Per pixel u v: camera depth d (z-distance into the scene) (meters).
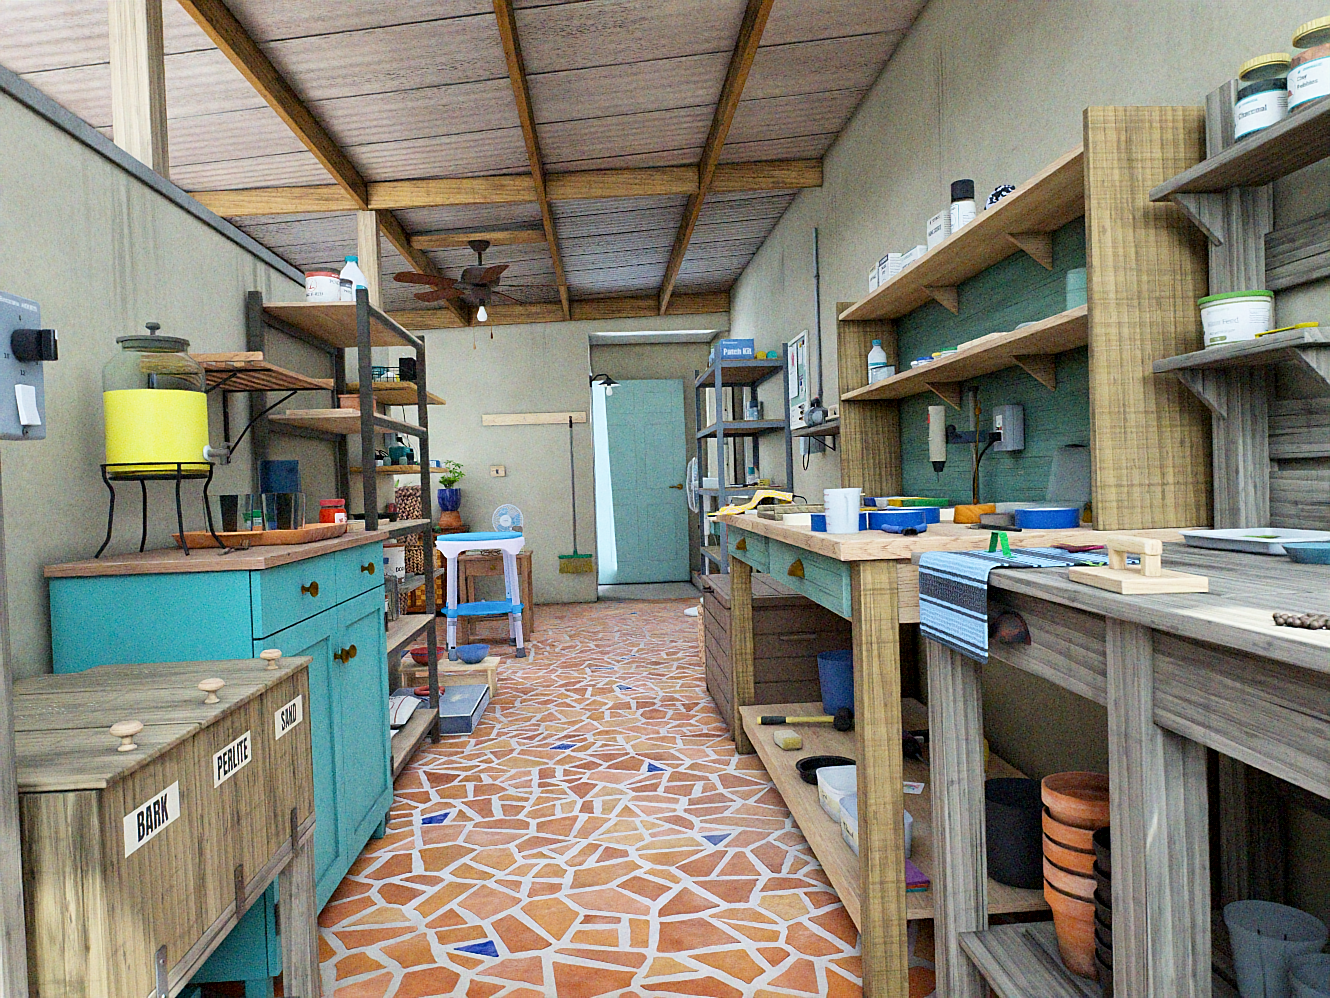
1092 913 1.324
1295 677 0.736
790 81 3.581
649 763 3.269
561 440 7.787
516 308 7.700
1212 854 1.698
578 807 2.851
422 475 3.596
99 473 1.893
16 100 1.661
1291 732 0.742
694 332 7.957
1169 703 0.904
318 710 2.055
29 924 0.956
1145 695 0.932
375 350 4.271
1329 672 0.663
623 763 3.278
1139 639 0.934
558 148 4.125
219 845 1.252
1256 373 1.522
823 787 2.253
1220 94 1.538
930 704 1.554
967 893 1.508
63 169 1.802
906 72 3.268
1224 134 1.532
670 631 6.137
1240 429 1.523
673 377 9.290
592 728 3.764
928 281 2.758
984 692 2.779
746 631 3.330
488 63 3.245
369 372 2.731
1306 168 1.450
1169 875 0.937
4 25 2.764
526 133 3.602
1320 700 0.711
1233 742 0.812
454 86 3.400
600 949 1.976
